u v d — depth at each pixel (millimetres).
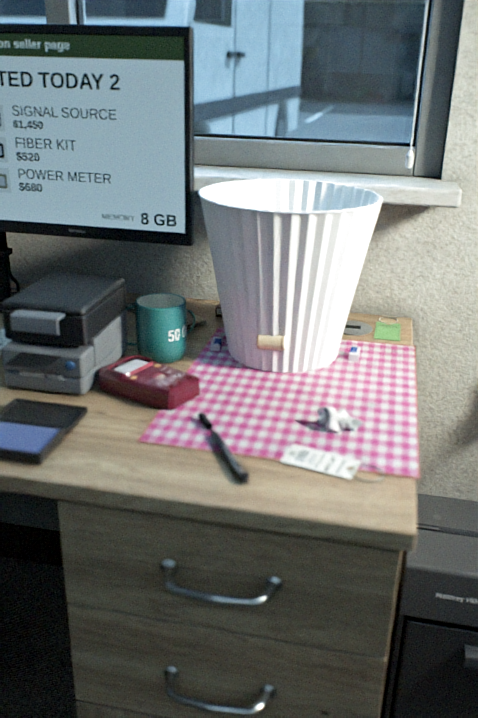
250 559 833
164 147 1125
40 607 1673
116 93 1109
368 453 898
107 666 951
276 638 871
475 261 1314
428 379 1420
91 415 977
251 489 819
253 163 1356
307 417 984
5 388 1049
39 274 1514
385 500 805
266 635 872
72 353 1006
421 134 1274
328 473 851
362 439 930
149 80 1091
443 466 1485
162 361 1137
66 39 1094
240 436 930
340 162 1322
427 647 1193
